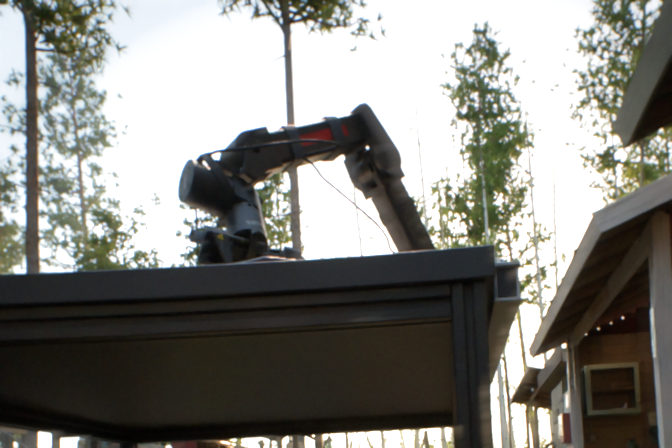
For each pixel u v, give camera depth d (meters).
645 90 2.997
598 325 7.889
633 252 4.947
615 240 4.755
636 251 4.870
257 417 1.855
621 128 3.336
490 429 0.743
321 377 1.295
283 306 0.772
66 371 1.158
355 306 0.773
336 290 0.766
